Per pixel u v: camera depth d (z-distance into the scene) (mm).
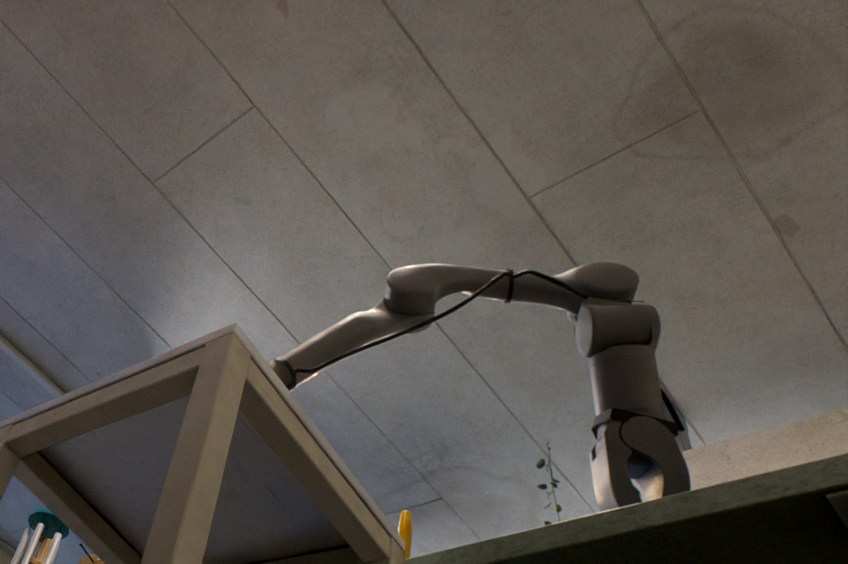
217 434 685
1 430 974
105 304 3028
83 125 2548
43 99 2532
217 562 1025
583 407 2655
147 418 884
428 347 2693
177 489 645
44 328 3219
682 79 1940
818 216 2046
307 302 2728
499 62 2043
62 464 991
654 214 2172
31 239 2931
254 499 918
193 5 2191
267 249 2638
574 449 2782
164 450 911
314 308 2735
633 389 924
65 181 2713
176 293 2884
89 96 2473
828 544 728
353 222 2477
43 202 2802
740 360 2371
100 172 2645
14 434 943
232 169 2484
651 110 2006
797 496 705
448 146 2226
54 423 894
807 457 2097
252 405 778
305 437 808
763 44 1842
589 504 2925
